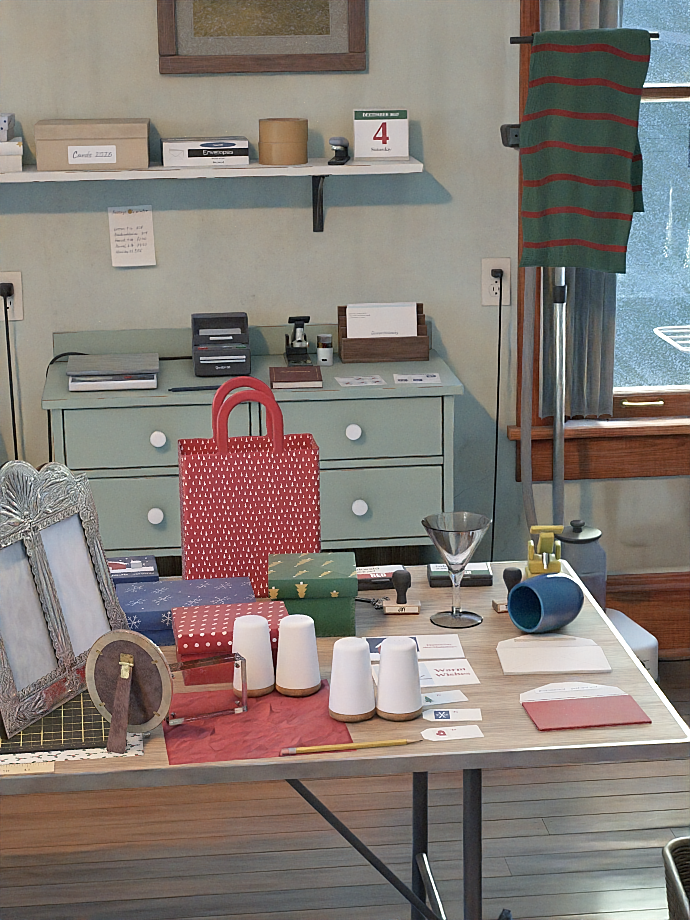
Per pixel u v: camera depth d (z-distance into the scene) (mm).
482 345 4573
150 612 2712
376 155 4326
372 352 4370
